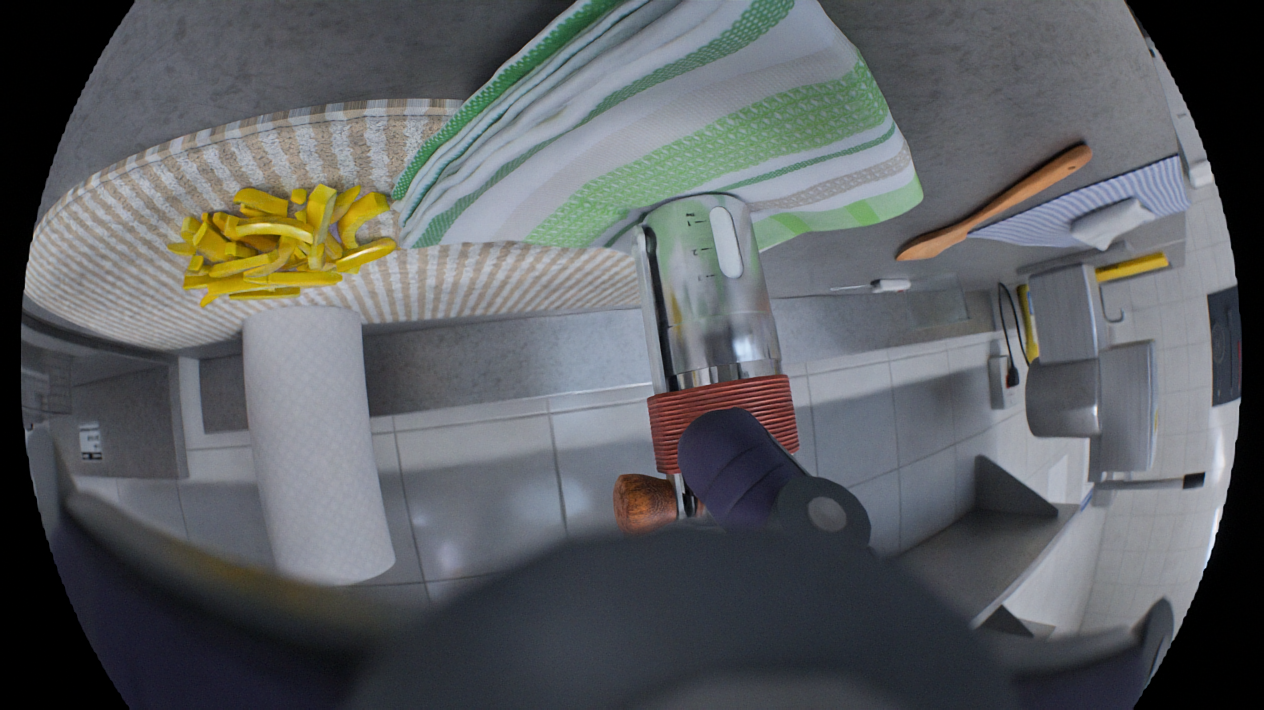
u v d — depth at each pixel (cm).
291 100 10.3
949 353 84.0
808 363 72.2
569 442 60.4
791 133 14.8
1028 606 95.7
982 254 47.8
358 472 34.5
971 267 56.9
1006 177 22.5
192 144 9.0
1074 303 51.0
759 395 18.8
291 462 30.1
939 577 61.4
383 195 18.0
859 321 73.8
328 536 30.7
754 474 8.3
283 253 16.5
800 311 70.2
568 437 60.5
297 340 31.4
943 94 14.2
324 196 15.2
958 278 66.9
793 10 7.9
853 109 13.0
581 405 61.3
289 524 29.4
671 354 20.5
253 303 27.8
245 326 30.9
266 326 30.3
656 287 21.3
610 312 61.4
